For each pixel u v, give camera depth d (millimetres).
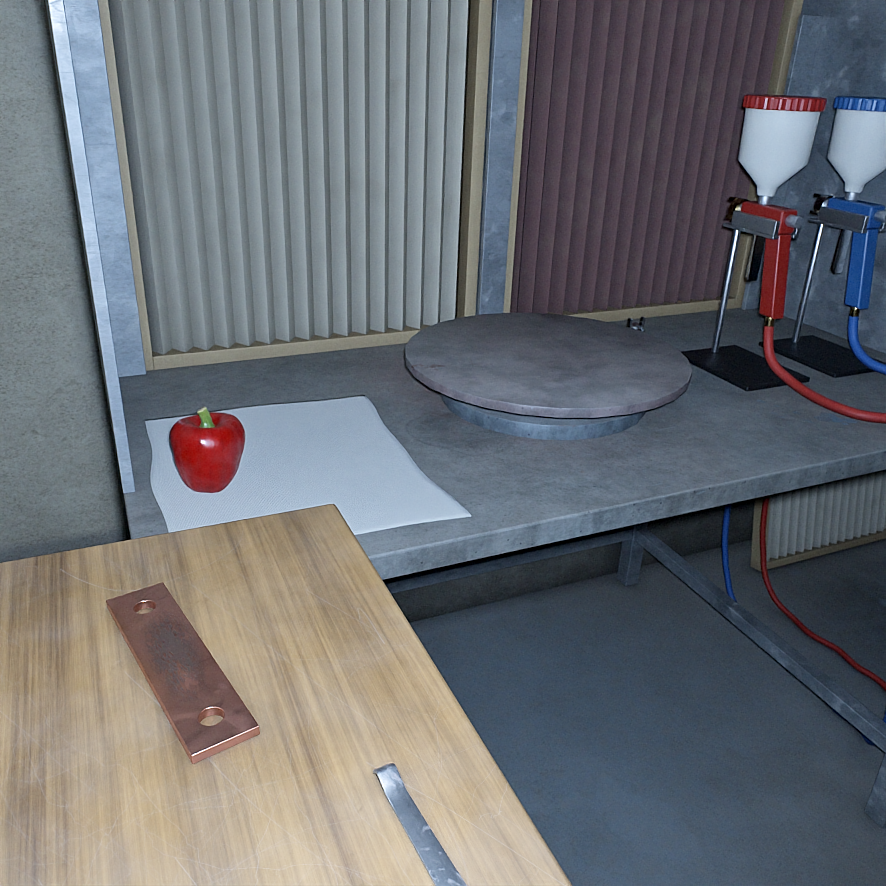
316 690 449
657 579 2122
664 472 922
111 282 1079
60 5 651
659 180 1391
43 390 1383
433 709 439
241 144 1110
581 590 2068
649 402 947
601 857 1375
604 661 1825
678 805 1477
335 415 1035
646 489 884
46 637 482
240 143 1106
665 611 1999
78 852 355
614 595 2053
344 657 474
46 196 1267
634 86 1287
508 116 1204
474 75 1179
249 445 949
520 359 1062
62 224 1291
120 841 360
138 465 897
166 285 1148
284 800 382
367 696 446
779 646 1628
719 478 913
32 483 1439
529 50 1205
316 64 1094
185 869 349
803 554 2210
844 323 1399
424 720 431
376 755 409
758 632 1670
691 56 1321
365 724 427
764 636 1656
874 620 1993
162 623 488
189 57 1046
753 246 1172
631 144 1346
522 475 904
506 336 1148
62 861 350
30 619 497
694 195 1442
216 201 1109
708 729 1648
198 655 463
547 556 1940
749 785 1523
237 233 1142
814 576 2158
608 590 2071
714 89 1365
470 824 374
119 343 1115
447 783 394
